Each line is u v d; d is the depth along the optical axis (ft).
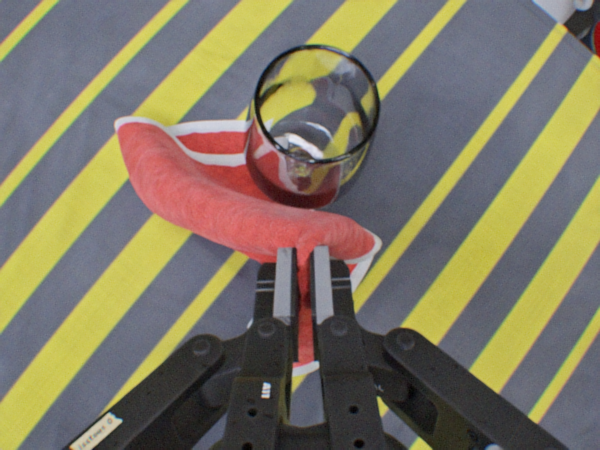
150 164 0.856
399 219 1.113
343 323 0.448
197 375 0.408
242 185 1.061
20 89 1.069
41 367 1.003
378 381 0.442
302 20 1.149
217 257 1.067
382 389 0.447
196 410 0.450
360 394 0.368
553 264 1.136
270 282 0.533
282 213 0.641
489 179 1.145
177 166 0.848
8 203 1.037
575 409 1.099
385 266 1.098
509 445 0.341
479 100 1.167
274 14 1.145
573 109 1.190
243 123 1.098
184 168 0.852
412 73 1.159
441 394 0.383
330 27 1.154
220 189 0.754
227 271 1.065
